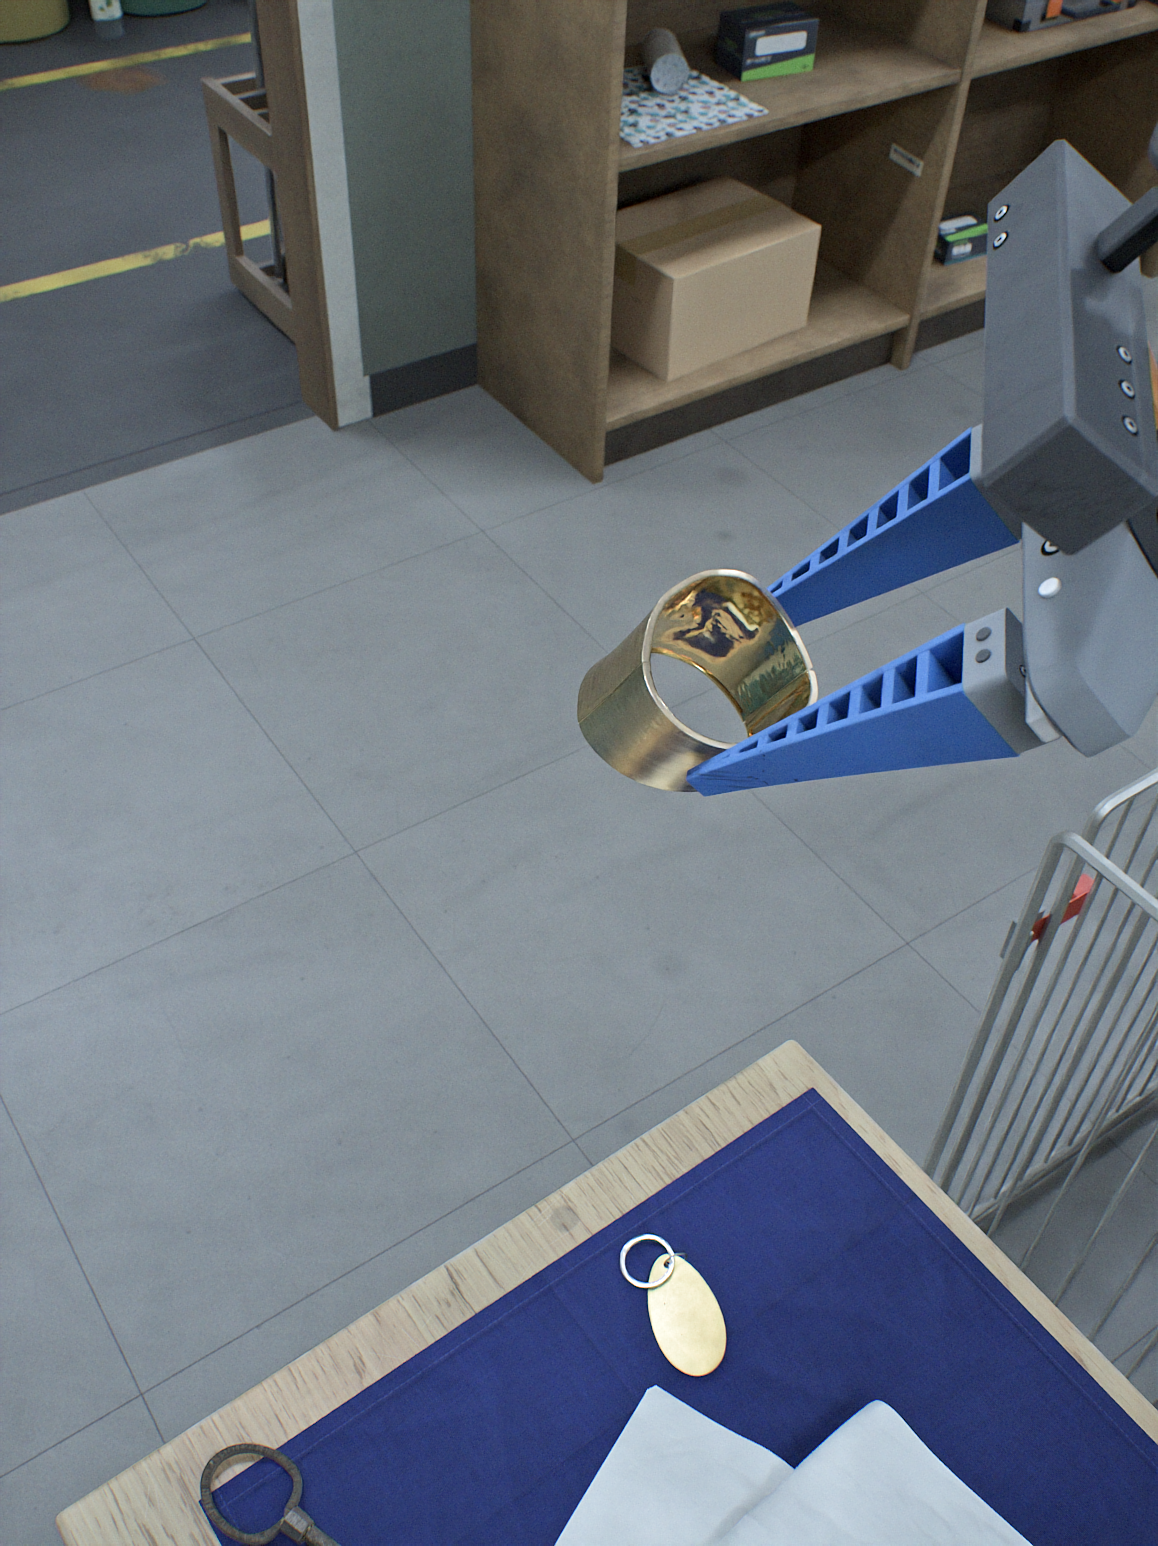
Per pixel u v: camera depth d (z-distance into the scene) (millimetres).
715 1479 603
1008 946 981
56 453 2256
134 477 2219
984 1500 605
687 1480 604
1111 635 357
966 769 1841
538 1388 631
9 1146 1435
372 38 1969
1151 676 366
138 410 2346
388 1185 1419
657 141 1947
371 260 2177
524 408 2332
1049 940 997
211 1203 1400
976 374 2507
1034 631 365
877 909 1679
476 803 1774
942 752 400
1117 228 356
